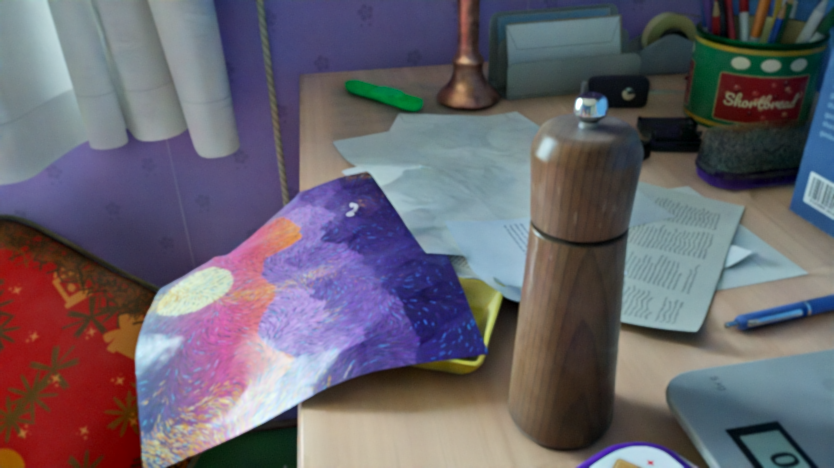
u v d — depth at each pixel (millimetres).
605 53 856
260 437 1269
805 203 558
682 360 416
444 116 787
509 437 367
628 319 441
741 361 414
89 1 881
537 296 325
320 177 656
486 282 454
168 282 1122
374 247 518
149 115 906
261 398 404
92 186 1025
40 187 1015
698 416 343
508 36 828
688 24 893
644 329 443
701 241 528
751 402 351
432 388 401
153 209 1057
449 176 622
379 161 669
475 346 400
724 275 492
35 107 833
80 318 928
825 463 316
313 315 441
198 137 852
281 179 1023
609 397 350
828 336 433
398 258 495
